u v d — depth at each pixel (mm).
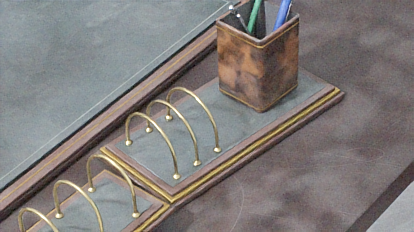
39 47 1347
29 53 1340
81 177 1196
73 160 1213
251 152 1194
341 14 1381
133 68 1304
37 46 1349
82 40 1352
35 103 1269
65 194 1178
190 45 1333
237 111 1230
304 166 1185
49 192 1182
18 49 1347
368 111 1243
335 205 1139
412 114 1234
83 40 1351
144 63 1309
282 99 1240
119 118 1249
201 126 1216
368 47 1329
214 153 1182
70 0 1417
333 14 1383
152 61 1311
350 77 1289
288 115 1221
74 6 1406
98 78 1294
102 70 1305
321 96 1242
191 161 1175
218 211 1144
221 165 1175
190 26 1357
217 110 1234
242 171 1185
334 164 1184
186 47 1332
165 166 1173
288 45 1195
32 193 1179
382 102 1253
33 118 1249
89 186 1120
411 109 1240
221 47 1206
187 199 1151
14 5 1417
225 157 1178
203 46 1330
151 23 1368
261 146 1200
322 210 1135
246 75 1202
